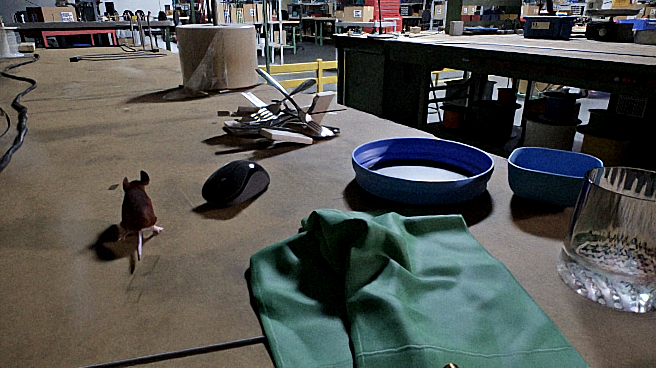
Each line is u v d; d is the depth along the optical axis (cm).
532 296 35.2
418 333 28.8
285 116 84.6
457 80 434.2
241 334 31.2
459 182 49.1
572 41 291.4
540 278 37.5
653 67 173.3
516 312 32.7
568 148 246.8
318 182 58.2
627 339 30.6
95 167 63.8
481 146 277.3
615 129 229.2
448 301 34.0
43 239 44.0
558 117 244.8
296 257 38.1
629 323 32.2
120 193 54.9
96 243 43.2
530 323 31.7
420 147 65.3
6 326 32.0
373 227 36.1
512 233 45.0
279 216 48.7
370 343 29.0
